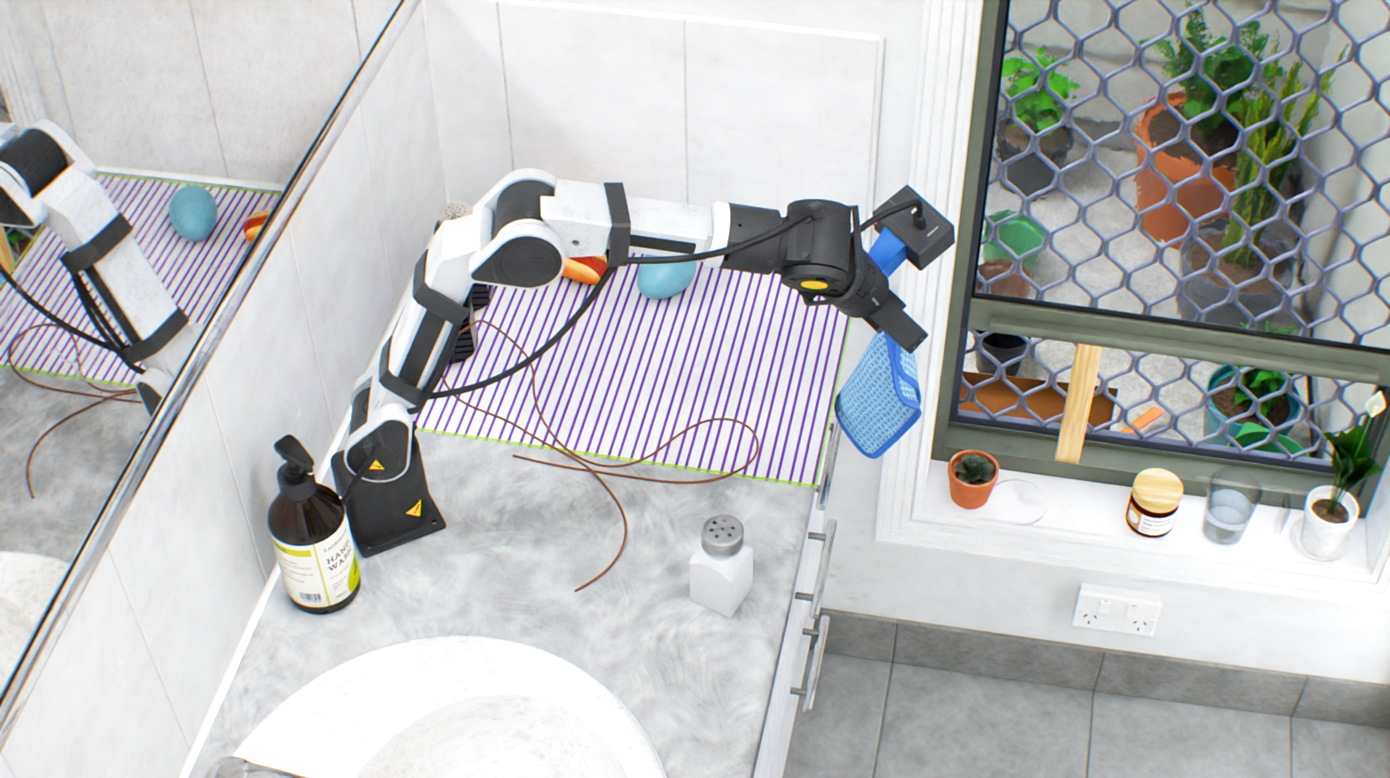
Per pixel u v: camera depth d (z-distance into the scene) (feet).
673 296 6.459
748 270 4.953
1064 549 7.522
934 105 6.039
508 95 6.411
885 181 6.379
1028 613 7.938
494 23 6.192
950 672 8.308
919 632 8.145
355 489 5.433
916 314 6.739
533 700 5.154
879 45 5.947
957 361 7.633
